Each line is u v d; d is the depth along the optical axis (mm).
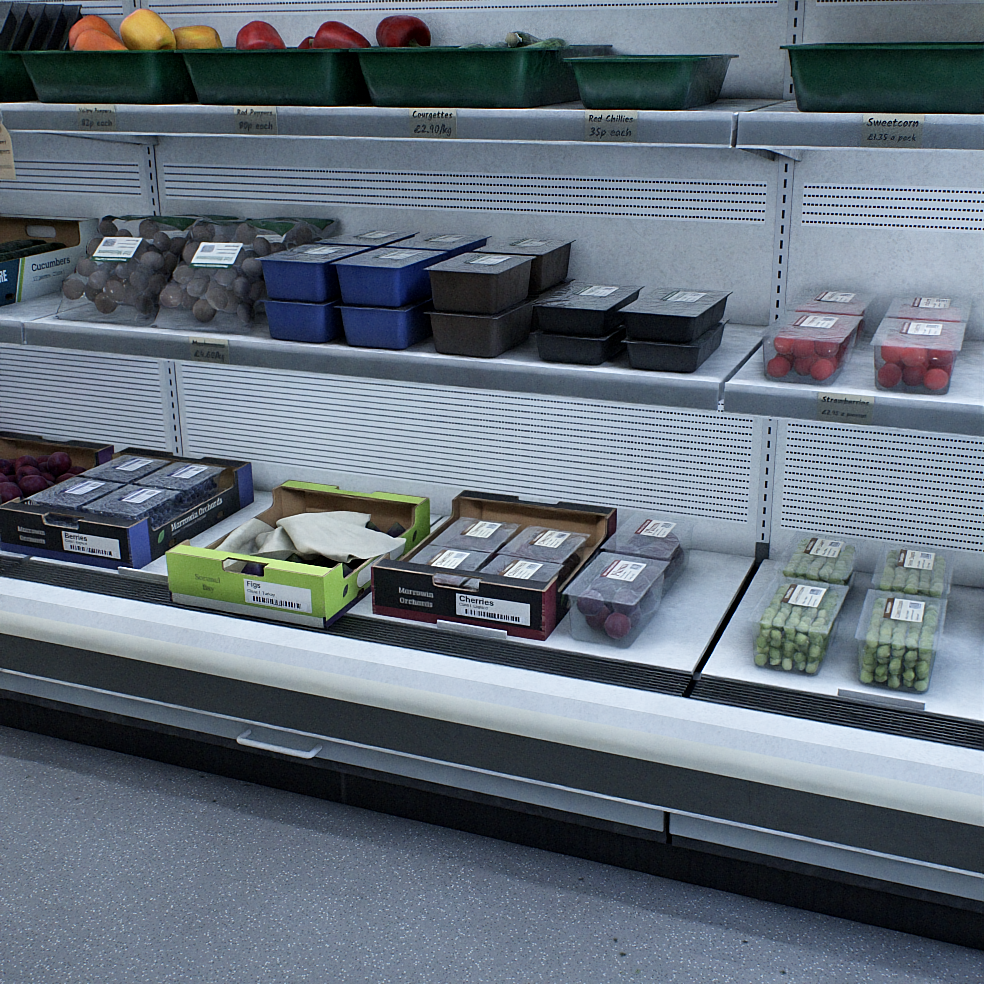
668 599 2187
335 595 2108
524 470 2483
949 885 1715
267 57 1984
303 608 2097
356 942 1794
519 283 2061
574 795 1897
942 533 2217
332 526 2271
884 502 2239
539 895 1887
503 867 1951
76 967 1751
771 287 2195
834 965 1740
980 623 2086
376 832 2040
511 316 2036
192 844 2015
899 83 1669
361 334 2081
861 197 2097
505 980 1719
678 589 2225
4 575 2319
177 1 2452
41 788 2170
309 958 1763
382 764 2016
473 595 2062
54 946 1792
